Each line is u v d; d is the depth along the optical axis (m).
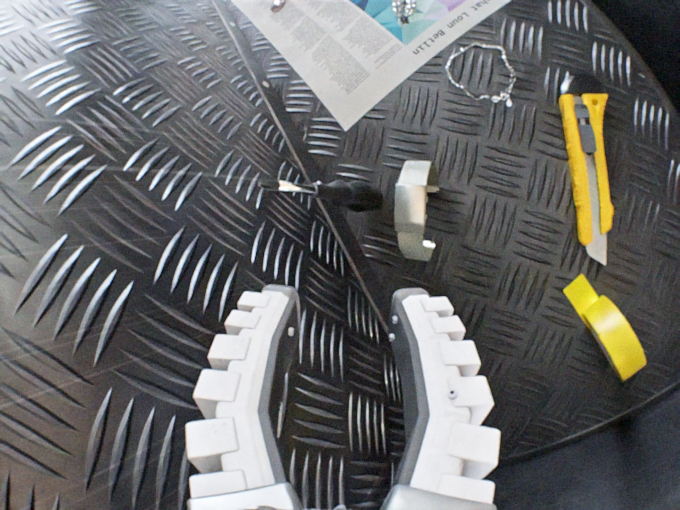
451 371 0.075
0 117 0.063
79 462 0.055
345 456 0.152
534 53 0.193
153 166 0.140
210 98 0.213
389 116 0.267
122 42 0.147
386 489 0.160
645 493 0.096
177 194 0.148
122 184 0.119
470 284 0.254
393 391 0.226
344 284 0.246
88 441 0.062
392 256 0.286
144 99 0.151
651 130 0.152
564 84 0.178
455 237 0.256
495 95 0.219
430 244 0.263
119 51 0.142
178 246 0.135
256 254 0.179
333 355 0.191
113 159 0.119
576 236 0.204
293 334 0.103
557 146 0.201
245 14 0.335
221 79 0.241
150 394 0.091
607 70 0.162
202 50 0.237
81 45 0.113
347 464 0.149
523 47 0.196
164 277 0.121
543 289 0.223
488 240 0.242
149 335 0.103
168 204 0.140
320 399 0.162
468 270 0.254
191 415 0.100
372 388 0.206
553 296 0.219
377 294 0.278
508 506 0.187
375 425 0.187
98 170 0.109
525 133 0.213
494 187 0.233
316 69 0.295
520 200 0.224
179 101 0.179
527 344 0.234
